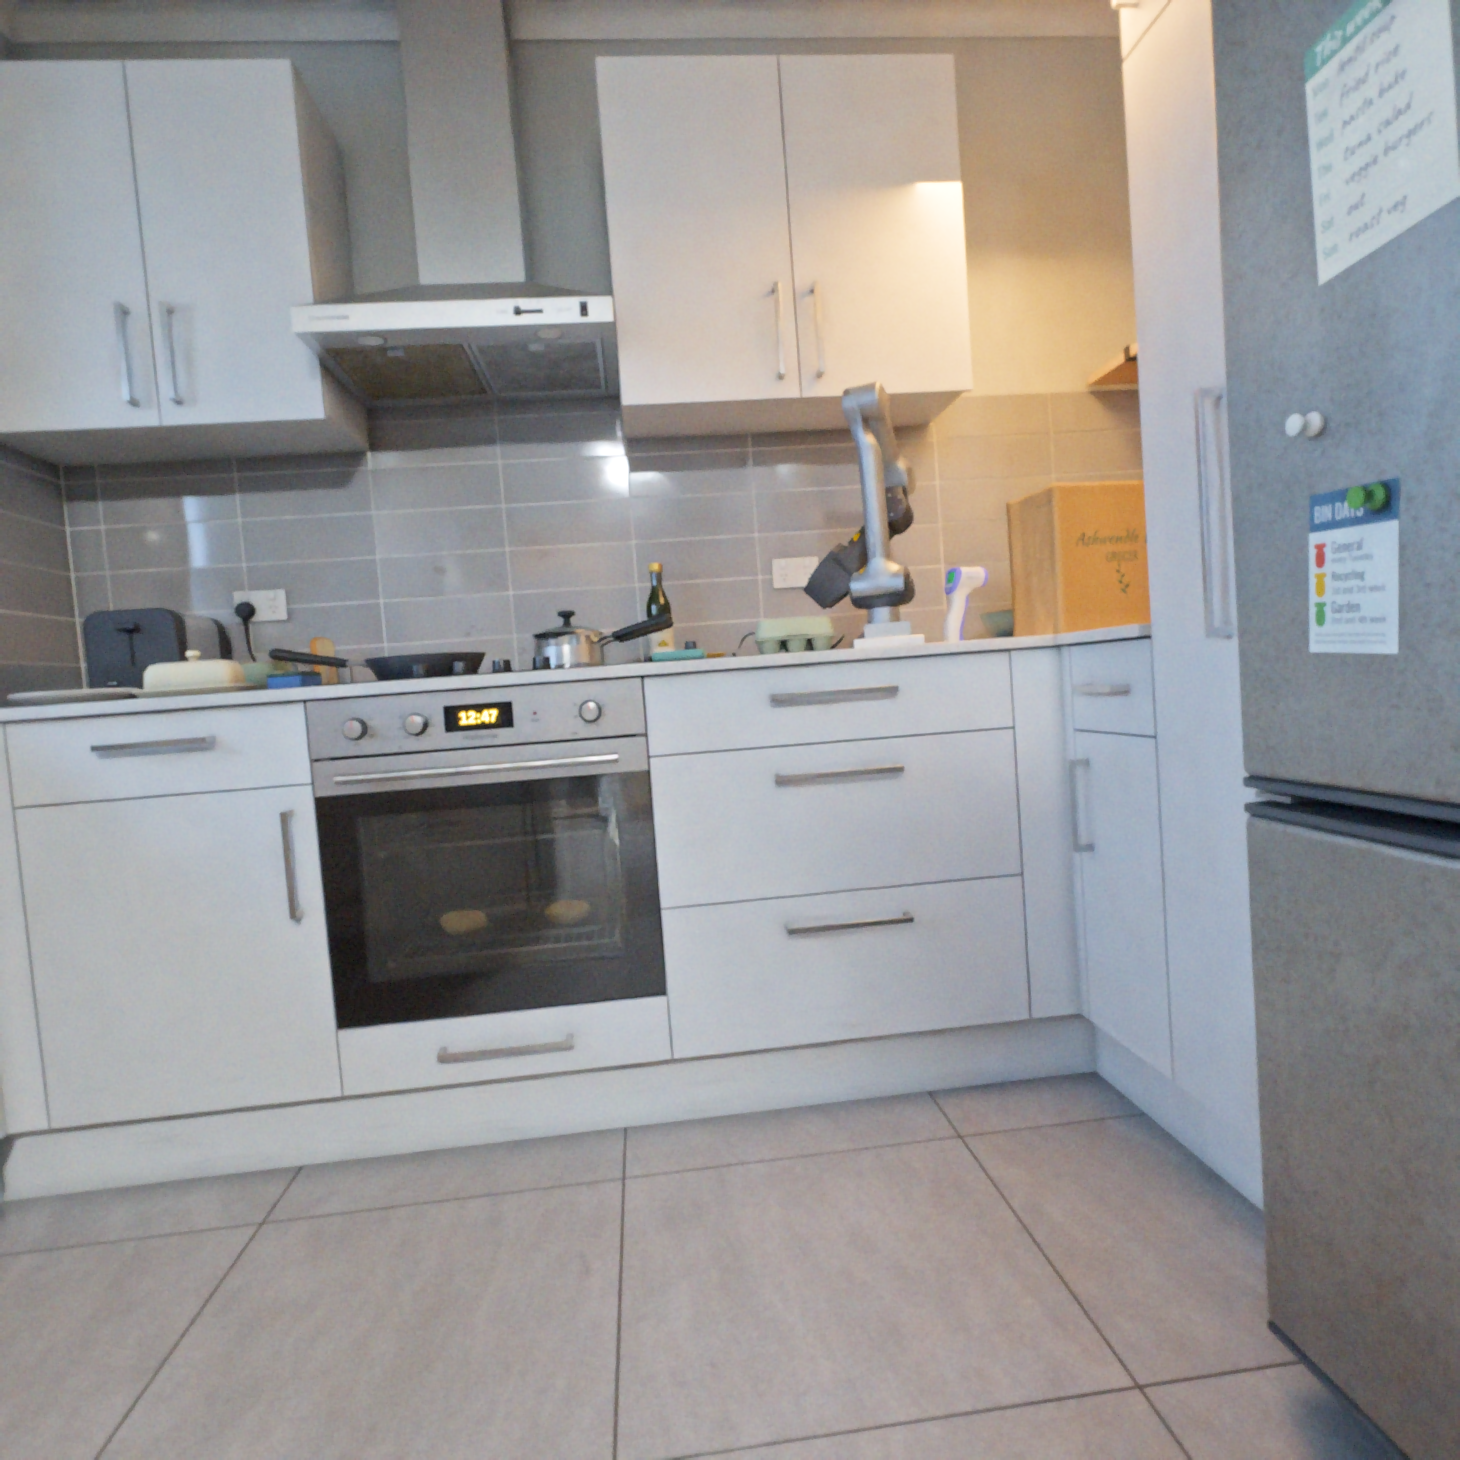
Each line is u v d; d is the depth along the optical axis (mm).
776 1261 1347
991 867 1793
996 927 1799
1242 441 975
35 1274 1450
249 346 1879
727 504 2300
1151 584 1455
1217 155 979
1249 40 918
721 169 1958
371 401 2160
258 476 2187
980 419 2354
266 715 1646
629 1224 1467
